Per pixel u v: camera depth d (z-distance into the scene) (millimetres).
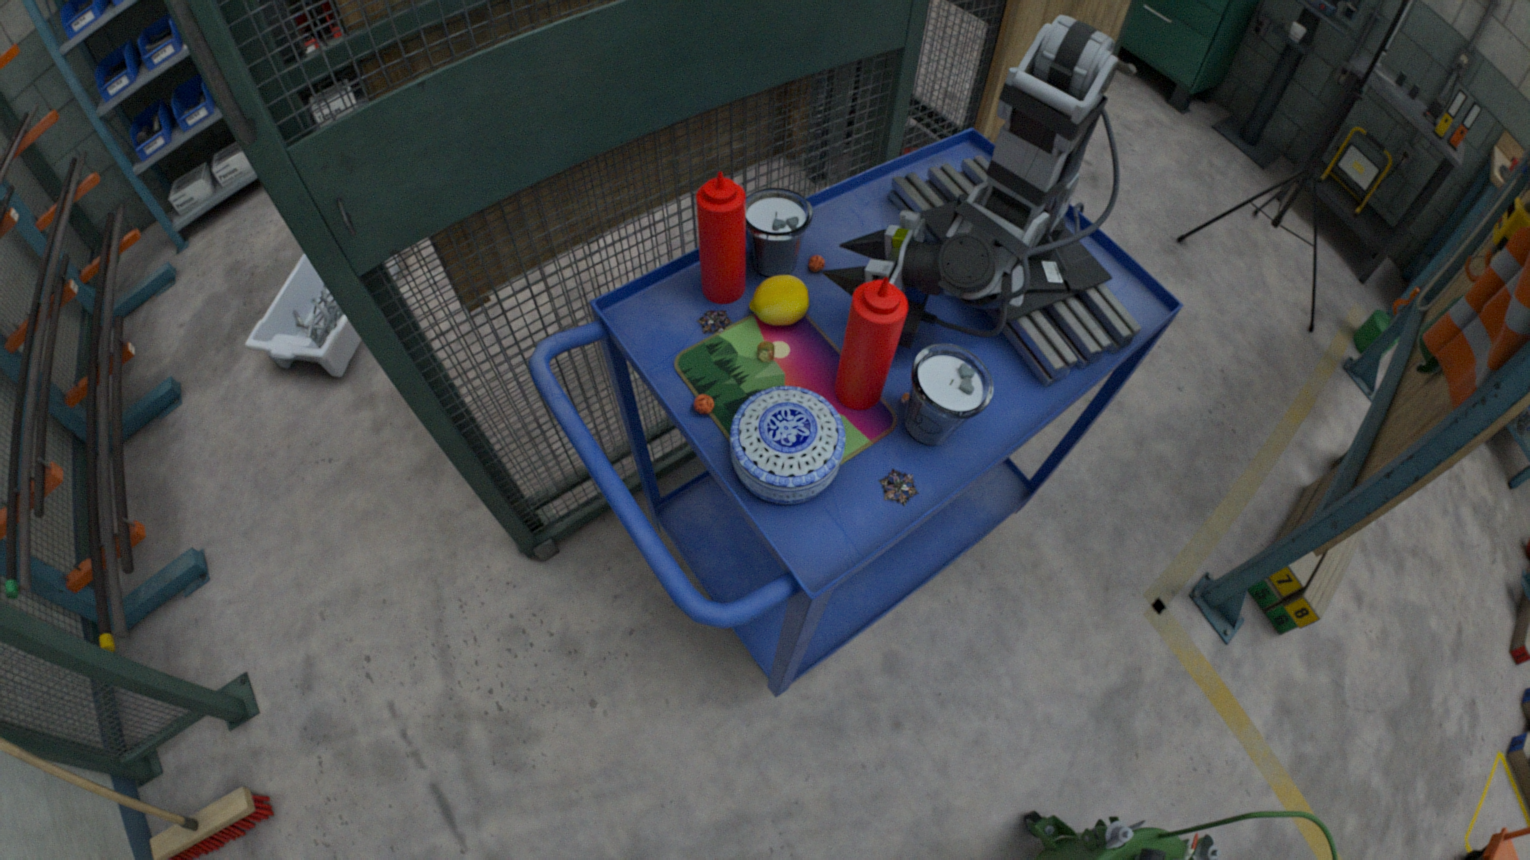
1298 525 1421
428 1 531
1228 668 1357
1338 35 1819
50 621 1155
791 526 701
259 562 1521
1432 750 1137
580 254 2010
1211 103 2638
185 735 1275
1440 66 1417
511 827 1242
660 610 1483
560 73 677
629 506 668
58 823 819
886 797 1275
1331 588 1258
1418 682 1252
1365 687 1277
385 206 669
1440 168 1594
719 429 758
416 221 712
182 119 1798
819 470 671
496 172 732
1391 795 1105
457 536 1567
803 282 862
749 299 849
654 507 1382
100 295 1628
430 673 1402
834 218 922
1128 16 1283
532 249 988
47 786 850
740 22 756
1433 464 732
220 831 1119
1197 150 2395
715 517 1375
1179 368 1800
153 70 1568
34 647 701
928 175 932
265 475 1648
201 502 1604
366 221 667
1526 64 982
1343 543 1314
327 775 1268
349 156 594
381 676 1393
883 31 897
